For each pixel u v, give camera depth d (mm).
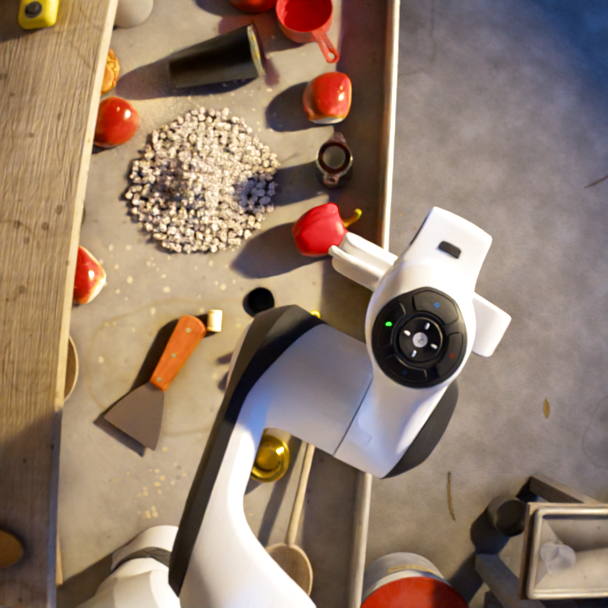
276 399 517
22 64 649
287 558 1012
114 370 1054
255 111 1089
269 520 1024
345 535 1018
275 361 519
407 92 1955
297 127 1084
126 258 1072
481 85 1951
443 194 1921
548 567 1303
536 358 1866
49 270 626
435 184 1924
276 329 527
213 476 461
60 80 645
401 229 1915
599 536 1305
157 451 1040
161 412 1034
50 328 620
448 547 1821
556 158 1921
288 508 1025
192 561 421
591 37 1958
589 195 1907
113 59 1095
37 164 637
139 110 1095
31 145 639
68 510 1034
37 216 631
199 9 1112
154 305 1063
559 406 1850
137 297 1065
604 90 1939
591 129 1927
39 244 629
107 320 1063
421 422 510
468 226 598
